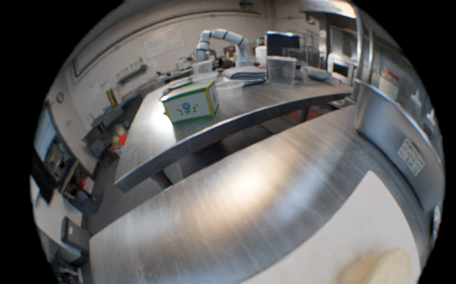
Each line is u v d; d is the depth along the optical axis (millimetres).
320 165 137
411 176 71
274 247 94
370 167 123
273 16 1584
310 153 150
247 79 467
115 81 1397
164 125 344
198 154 1184
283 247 93
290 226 103
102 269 73
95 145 1896
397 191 88
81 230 741
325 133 173
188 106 290
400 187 89
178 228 112
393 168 111
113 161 1914
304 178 129
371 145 149
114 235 107
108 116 1414
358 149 146
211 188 136
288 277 68
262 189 128
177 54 1833
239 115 306
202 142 301
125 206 1206
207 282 81
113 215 1136
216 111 339
